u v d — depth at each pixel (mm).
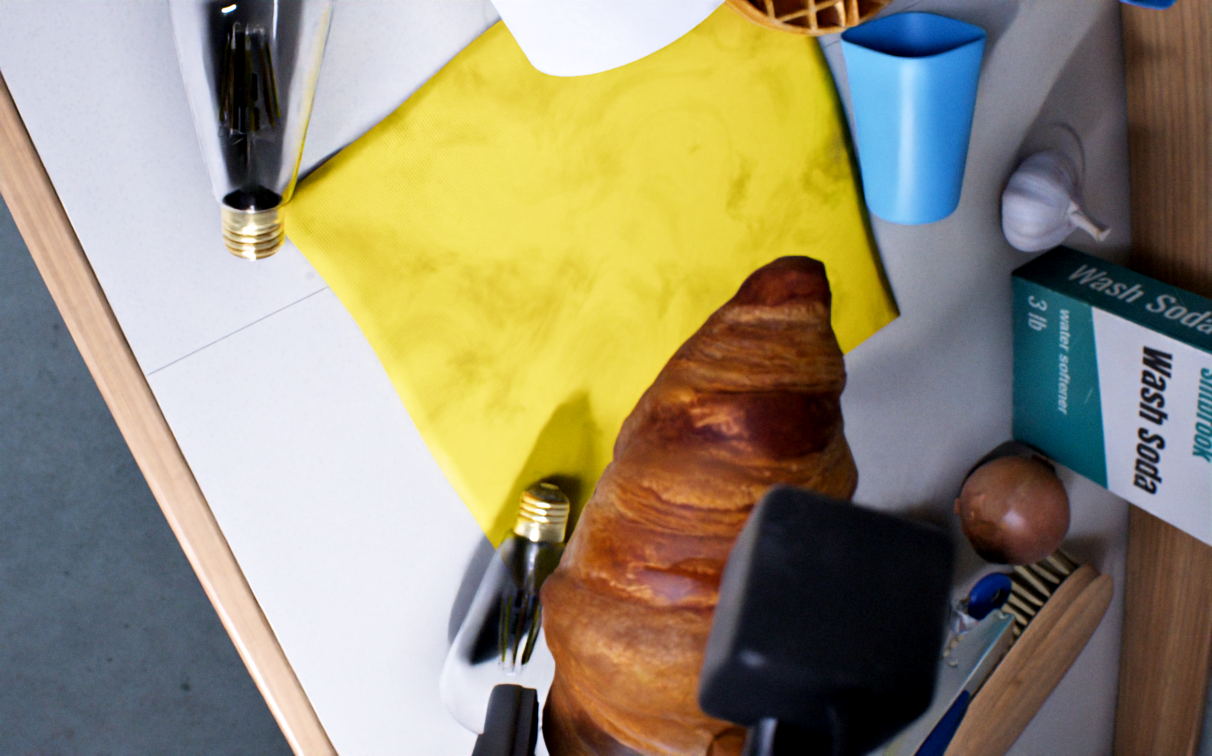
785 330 213
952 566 131
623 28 436
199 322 512
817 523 133
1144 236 753
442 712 643
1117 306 654
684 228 601
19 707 1547
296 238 516
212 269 507
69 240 477
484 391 582
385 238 534
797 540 132
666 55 563
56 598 1518
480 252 556
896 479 737
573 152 560
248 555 560
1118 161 735
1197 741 909
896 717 123
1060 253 723
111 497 1504
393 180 526
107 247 485
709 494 209
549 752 266
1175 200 715
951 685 608
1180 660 884
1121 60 706
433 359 565
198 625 1619
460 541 609
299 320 531
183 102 478
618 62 447
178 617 1602
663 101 571
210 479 539
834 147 624
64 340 1413
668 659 212
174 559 1570
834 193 635
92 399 1452
